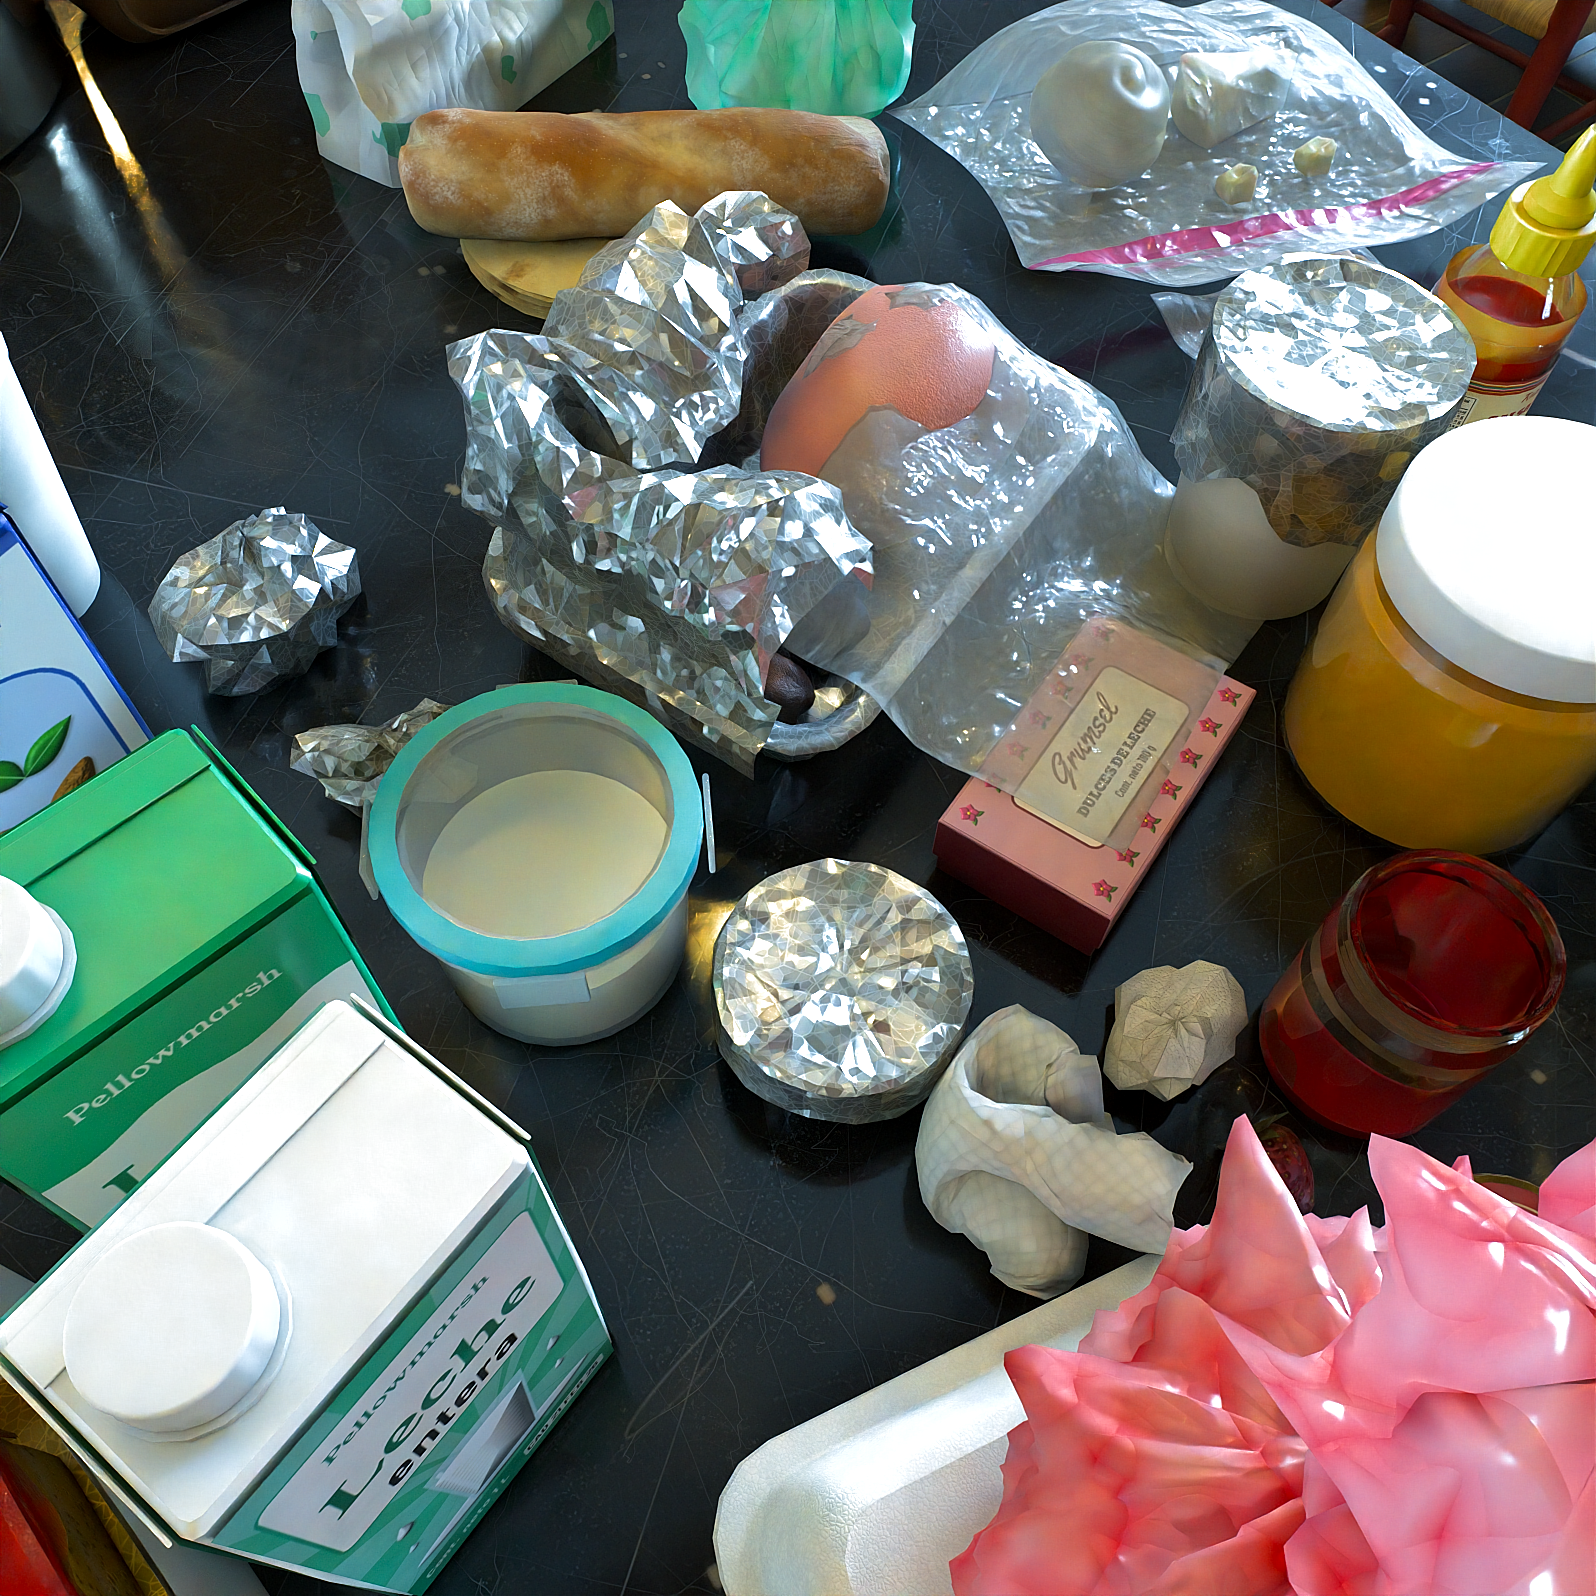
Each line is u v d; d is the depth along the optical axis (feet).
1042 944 1.753
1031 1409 1.045
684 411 1.666
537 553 1.748
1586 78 7.849
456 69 2.464
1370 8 8.191
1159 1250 1.415
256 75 2.674
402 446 2.183
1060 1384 1.048
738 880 1.796
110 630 1.993
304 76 2.447
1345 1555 0.790
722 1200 1.586
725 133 2.255
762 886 1.610
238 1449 0.871
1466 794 1.689
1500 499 1.588
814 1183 1.597
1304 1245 1.043
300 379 2.256
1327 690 1.765
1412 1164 0.715
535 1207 1.018
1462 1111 1.648
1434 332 1.771
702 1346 1.506
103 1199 1.150
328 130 2.501
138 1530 1.112
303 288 2.368
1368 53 2.741
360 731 1.801
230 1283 0.868
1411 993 1.685
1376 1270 1.054
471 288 2.372
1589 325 2.346
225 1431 0.877
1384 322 1.787
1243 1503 0.956
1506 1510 0.654
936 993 1.553
